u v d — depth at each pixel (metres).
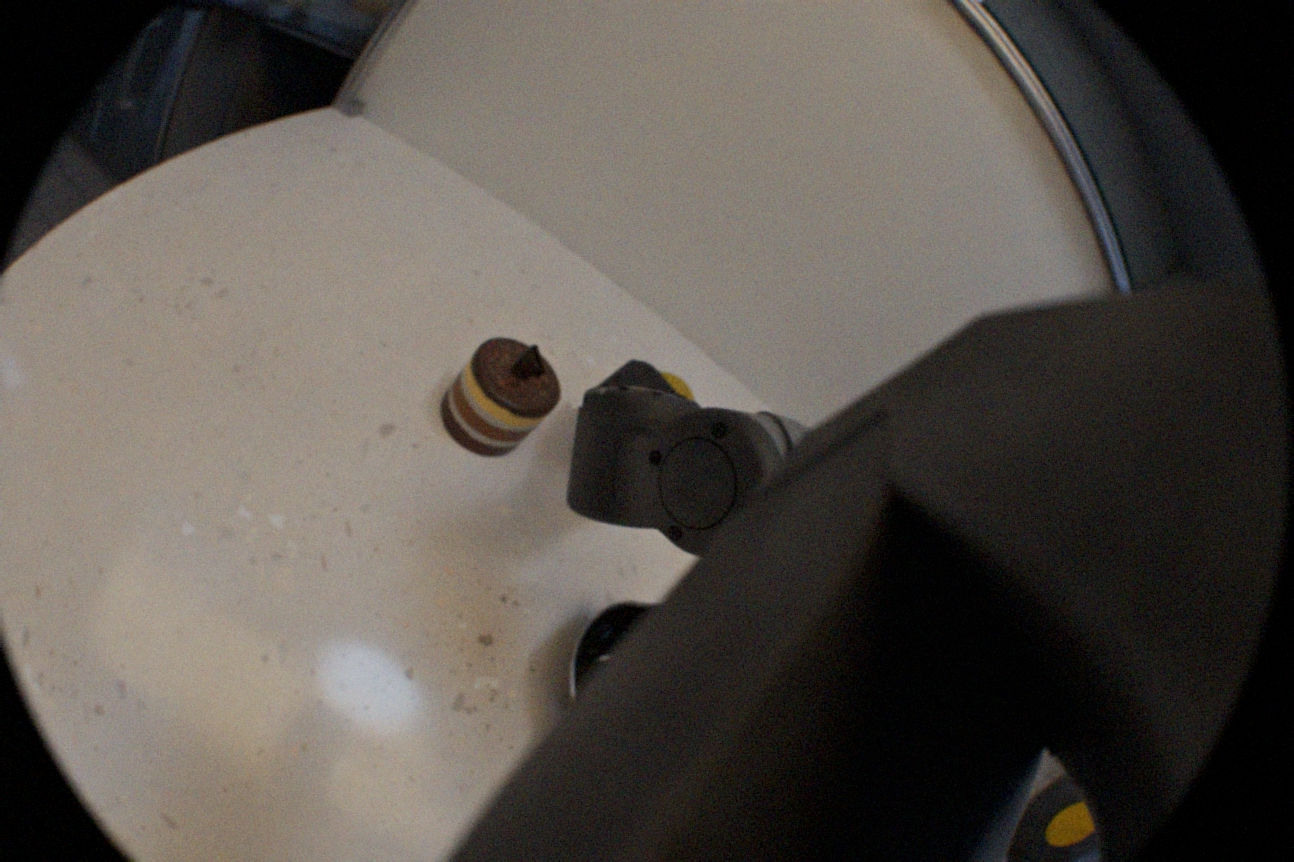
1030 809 0.080
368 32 0.511
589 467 0.245
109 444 0.177
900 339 0.760
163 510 0.199
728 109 0.542
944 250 0.622
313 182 0.430
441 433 0.402
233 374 0.281
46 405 0.129
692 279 0.756
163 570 0.183
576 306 0.656
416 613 0.304
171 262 0.257
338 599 0.269
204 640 0.185
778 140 0.564
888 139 0.518
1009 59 0.319
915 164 0.534
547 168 0.644
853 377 0.836
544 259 0.672
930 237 0.614
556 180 0.658
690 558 0.530
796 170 0.593
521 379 0.392
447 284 0.505
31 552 0.091
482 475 0.409
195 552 0.208
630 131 0.588
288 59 0.645
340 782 0.196
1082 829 0.057
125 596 0.152
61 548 0.118
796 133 0.549
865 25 0.387
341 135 0.509
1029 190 0.490
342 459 0.324
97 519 0.153
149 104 0.454
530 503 0.428
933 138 0.493
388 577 0.304
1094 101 0.648
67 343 0.153
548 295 0.626
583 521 0.458
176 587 0.186
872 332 0.763
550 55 0.502
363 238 0.448
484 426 0.386
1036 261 0.574
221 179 0.326
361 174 0.498
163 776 0.108
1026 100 0.374
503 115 0.579
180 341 0.250
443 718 0.271
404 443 0.371
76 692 0.084
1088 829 0.055
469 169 0.650
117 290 0.203
